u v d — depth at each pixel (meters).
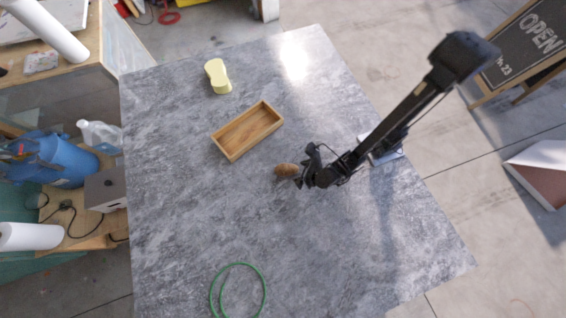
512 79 1.695
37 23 0.835
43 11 0.840
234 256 0.747
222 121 0.975
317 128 0.959
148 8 2.646
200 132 0.952
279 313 0.679
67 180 1.108
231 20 2.550
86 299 1.401
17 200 1.134
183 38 2.423
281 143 0.929
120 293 1.415
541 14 1.529
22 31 1.045
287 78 1.080
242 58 1.138
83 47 1.009
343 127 0.961
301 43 1.184
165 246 0.760
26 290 1.423
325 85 1.061
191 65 1.118
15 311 1.375
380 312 0.680
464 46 0.355
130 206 0.818
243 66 1.114
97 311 1.375
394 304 0.688
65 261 1.386
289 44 1.181
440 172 1.775
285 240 0.768
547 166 1.524
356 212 0.808
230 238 0.771
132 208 0.815
